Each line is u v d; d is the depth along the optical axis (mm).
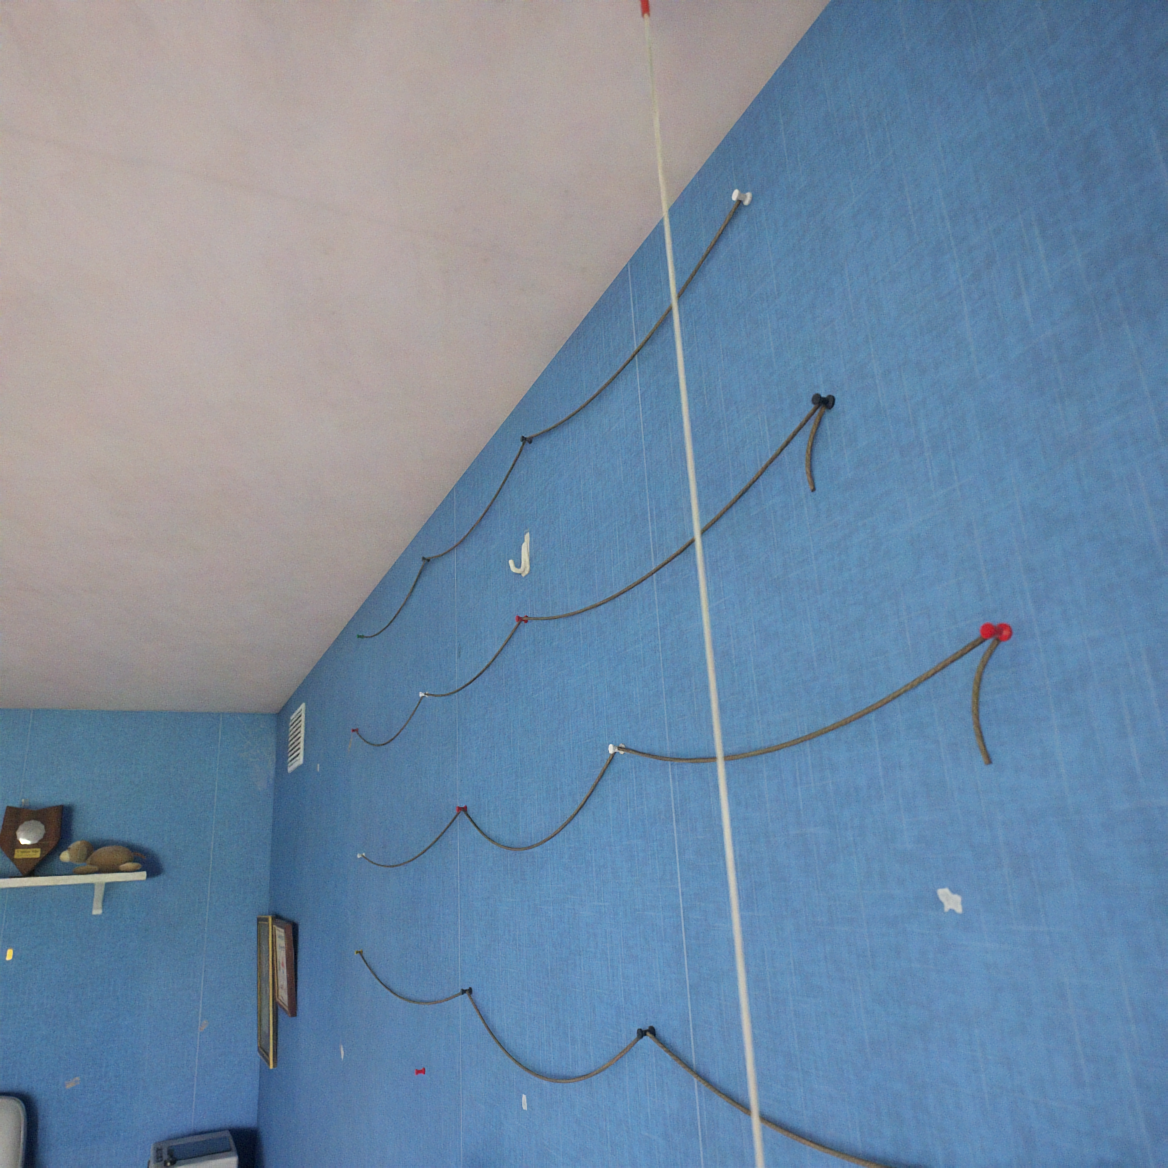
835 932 494
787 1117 517
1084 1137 357
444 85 613
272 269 789
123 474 1167
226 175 681
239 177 684
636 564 743
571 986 788
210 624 1875
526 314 875
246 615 1826
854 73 540
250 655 2157
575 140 667
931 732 444
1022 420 411
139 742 2735
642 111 644
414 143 661
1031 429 406
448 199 719
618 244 783
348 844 1720
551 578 907
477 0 554
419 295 837
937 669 434
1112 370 373
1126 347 368
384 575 1627
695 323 688
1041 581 395
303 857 2205
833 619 517
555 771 858
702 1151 590
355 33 572
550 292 844
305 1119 1890
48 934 2493
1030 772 392
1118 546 364
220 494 1245
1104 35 389
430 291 832
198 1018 2589
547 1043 823
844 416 523
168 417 1031
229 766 2826
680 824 648
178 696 2586
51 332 861
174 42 571
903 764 459
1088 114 393
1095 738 366
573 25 575
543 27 575
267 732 2907
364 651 1735
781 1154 519
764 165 620
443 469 1207
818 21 577
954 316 453
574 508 869
